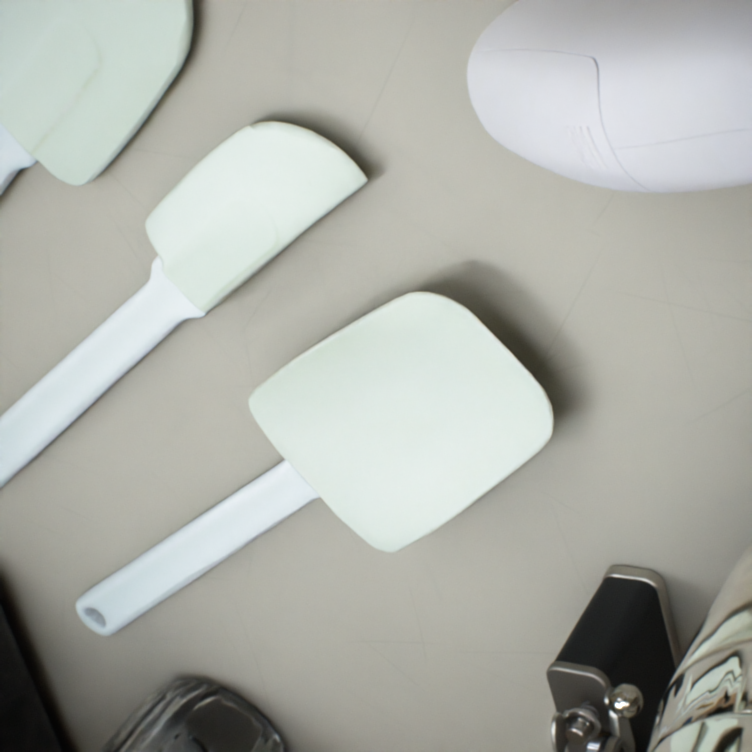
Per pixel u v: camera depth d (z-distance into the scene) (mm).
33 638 594
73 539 537
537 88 273
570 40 269
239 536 469
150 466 488
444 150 355
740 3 242
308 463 419
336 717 517
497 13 327
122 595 528
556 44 272
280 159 369
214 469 472
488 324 380
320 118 369
